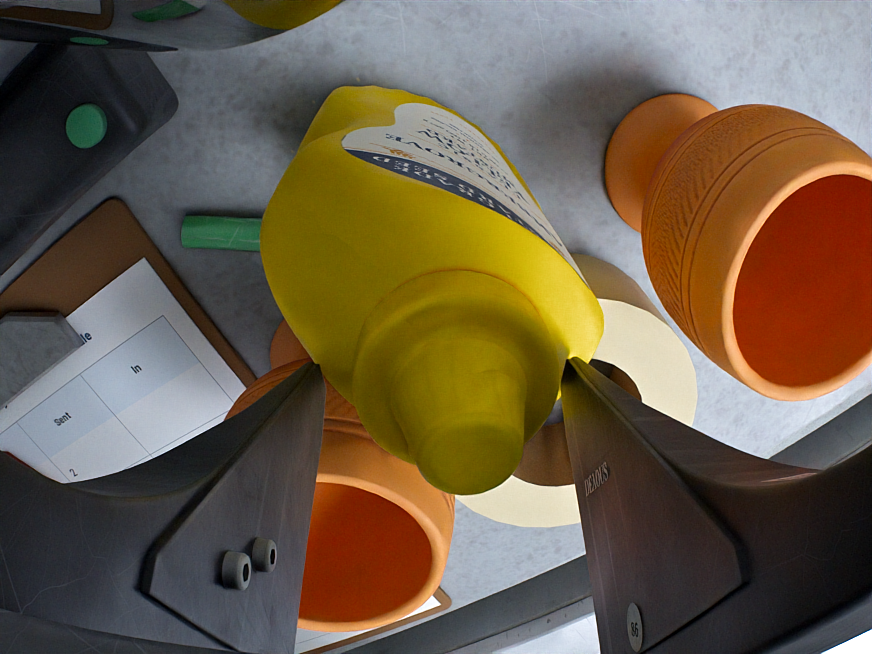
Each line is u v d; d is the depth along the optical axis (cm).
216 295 30.1
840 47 25.4
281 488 11.6
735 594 6.4
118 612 5.6
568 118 27.1
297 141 27.0
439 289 12.1
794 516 5.2
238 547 9.1
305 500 13.4
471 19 24.9
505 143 27.6
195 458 9.1
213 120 26.2
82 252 28.2
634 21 25.1
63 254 28.1
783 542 5.4
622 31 25.3
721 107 27.0
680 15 25.0
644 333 26.8
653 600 8.9
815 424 154.5
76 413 32.3
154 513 6.6
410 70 25.9
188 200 27.8
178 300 29.7
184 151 26.7
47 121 20.0
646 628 9.2
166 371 31.4
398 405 12.1
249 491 9.7
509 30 25.2
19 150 20.4
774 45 25.5
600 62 26.0
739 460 8.2
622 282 28.5
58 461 33.8
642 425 10.1
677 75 26.3
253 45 24.9
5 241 22.0
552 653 40.8
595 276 28.0
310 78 25.7
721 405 35.0
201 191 27.7
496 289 12.4
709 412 35.1
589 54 25.8
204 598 7.7
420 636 44.9
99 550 5.4
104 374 31.3
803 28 25.1
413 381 11.8
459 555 39.1
